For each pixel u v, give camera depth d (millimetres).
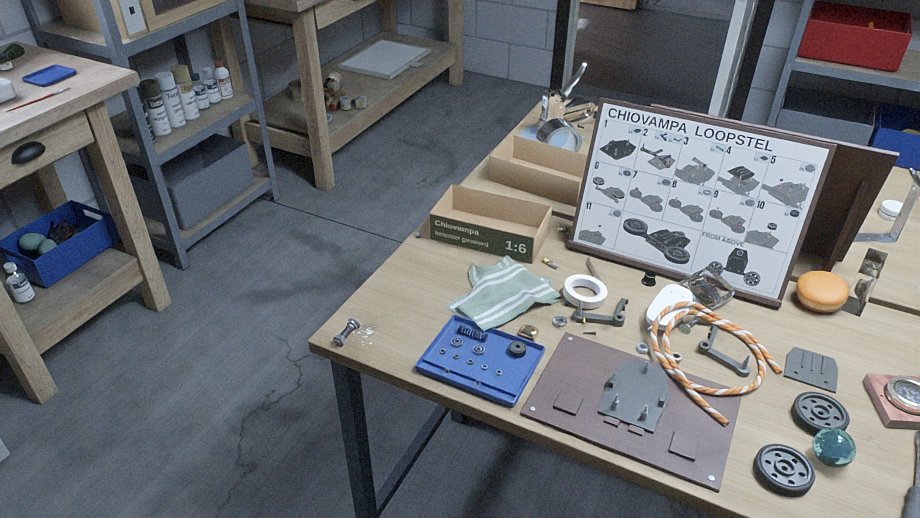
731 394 1150
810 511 994
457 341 1260
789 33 3344
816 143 1238
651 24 4990
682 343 1266
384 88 3472
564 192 1621
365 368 1230
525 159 1788
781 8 3301
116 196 2204
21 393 2206
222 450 2034
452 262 1457
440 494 1918
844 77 2981
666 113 1336
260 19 2882
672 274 1404
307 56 2776
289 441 2060
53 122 1874
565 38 3874
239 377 2263
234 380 2252
